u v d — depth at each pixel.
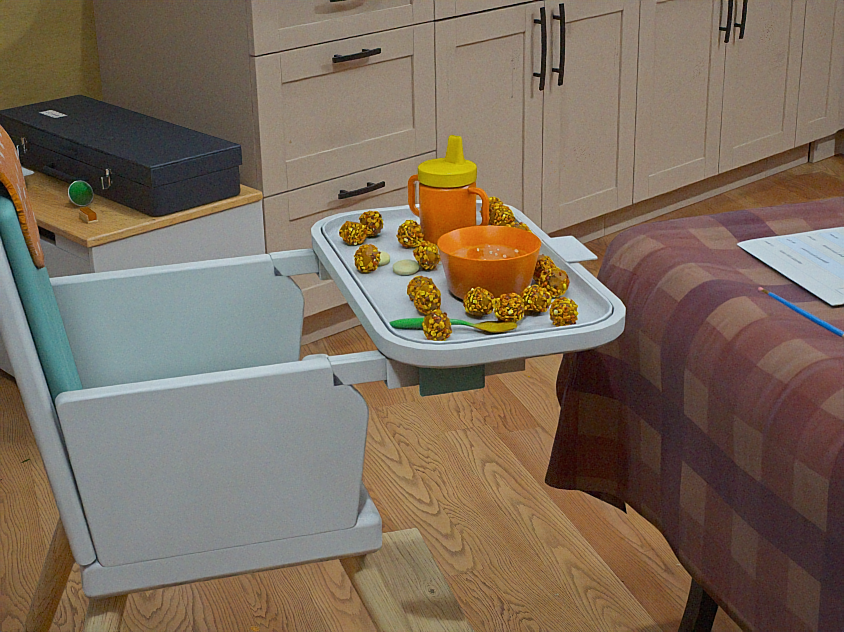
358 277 1.681
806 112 4.390
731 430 1.459
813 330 1.472
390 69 3.207
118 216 2.840
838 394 1.333
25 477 2.806
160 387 1.438
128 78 3.315
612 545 2.535
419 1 3.201
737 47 4.059
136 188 2.842
